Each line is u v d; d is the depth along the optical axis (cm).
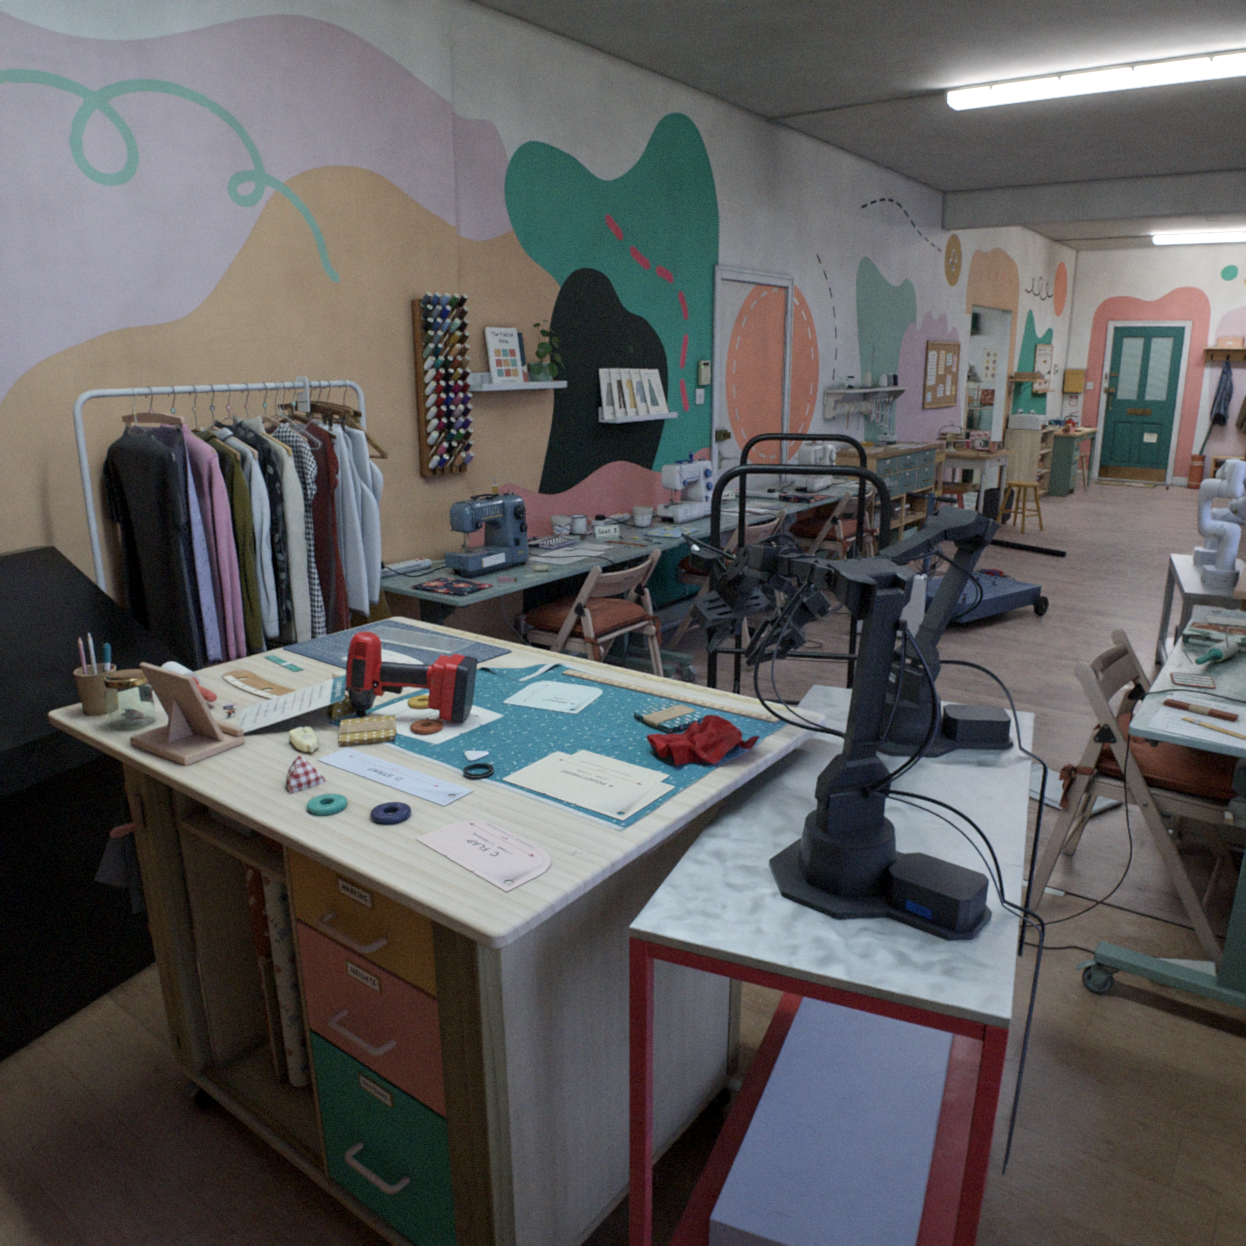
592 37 423.5
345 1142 164.1
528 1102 142.5
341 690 178.2
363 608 321.5
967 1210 112.2
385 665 175.3
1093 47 426.4
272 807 143.1
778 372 630.6
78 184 268.3
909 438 839.8
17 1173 183.4
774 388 629.6
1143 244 1151.4
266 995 189.8
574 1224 159.1
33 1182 181.4
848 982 111.2
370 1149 159.1
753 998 239.3
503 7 385.0
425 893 119.9
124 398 289.9
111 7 266.3
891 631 119.7
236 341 316.8
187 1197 179.4
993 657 512.5
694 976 179.6
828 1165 157.4
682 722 172.9
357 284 351.6
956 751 176.2
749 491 582.8
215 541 275.6
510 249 418.0
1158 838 247.3
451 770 156.0
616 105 458.5
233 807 143.3
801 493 598.9
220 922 194.7
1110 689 269.2
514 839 133.2
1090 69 458.1
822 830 129.9
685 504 495.3
